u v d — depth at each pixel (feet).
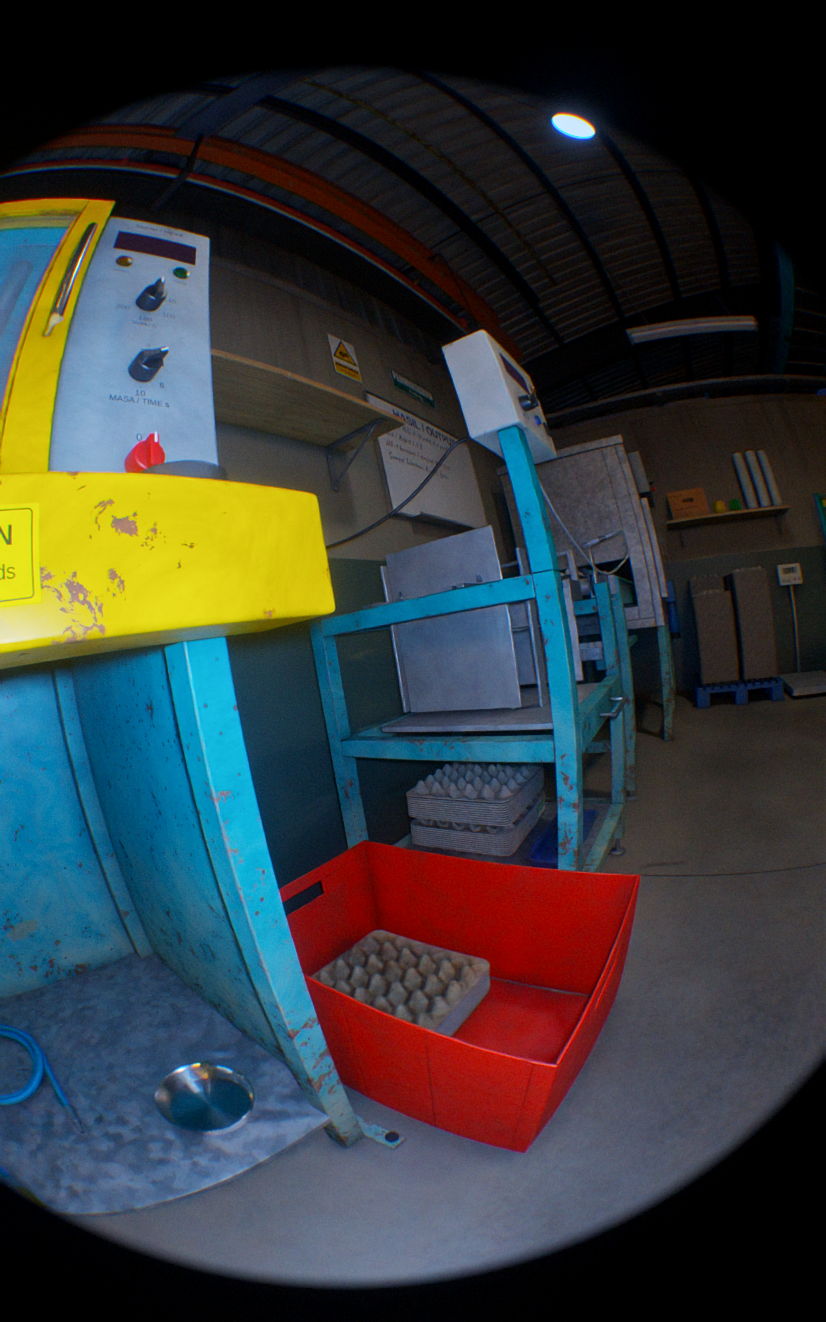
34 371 0.704
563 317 11.520
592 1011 1.168
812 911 1.386
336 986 2.321
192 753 1.145
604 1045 1.534
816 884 1.598
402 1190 0.861
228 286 3.776
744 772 4.162
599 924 1.970
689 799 4.171
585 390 17.234
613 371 15.330
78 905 2.419
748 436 6.641
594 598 3.575
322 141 3.548
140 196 2.388
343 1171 1.048
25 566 0.531
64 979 2.170
